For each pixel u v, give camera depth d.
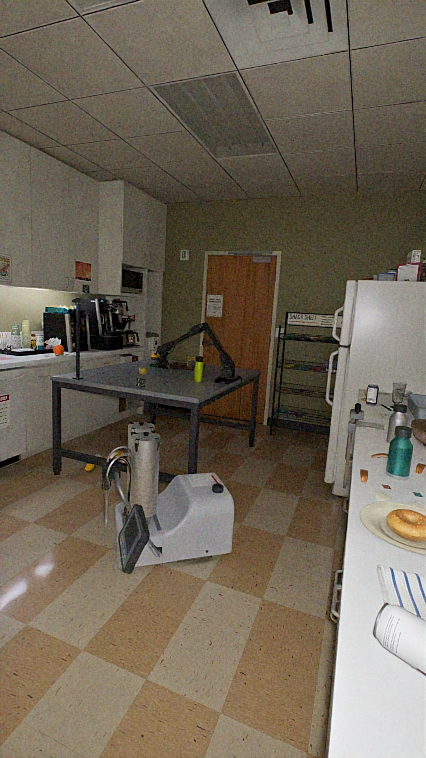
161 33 1.952
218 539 2.201
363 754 0.450
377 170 3.562
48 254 3.737
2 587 1.903
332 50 2.007
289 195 4.456
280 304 4.709
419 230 4.071
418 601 0.696
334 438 2.995
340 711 0.498
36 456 3.531
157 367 3.760
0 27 1.977
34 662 1.519
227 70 2.219
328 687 1.487
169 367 3.848
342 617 0.655
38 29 1.976
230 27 1.921
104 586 1.951
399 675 0.554
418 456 1.471
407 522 0.892
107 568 2.085
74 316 3.967
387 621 0.580
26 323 3.747
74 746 1.239
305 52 2.045
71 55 2.168
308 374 4.692
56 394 3.057
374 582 0.747
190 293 5.129
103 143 3.323
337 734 0.470
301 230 4.508
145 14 1.832
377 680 0.544
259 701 1.418
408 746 0.462
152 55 2.126
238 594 1.950
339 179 3.849
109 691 1.422
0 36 2.046
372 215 4.216
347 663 0.568
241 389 5.037
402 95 2.363
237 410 5.096
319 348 4.605
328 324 4.496
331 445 3.010
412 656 0.547
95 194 4.259
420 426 1.563
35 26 1.959
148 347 5.119
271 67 2.169
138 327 4.979
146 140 3.214
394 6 1.700
